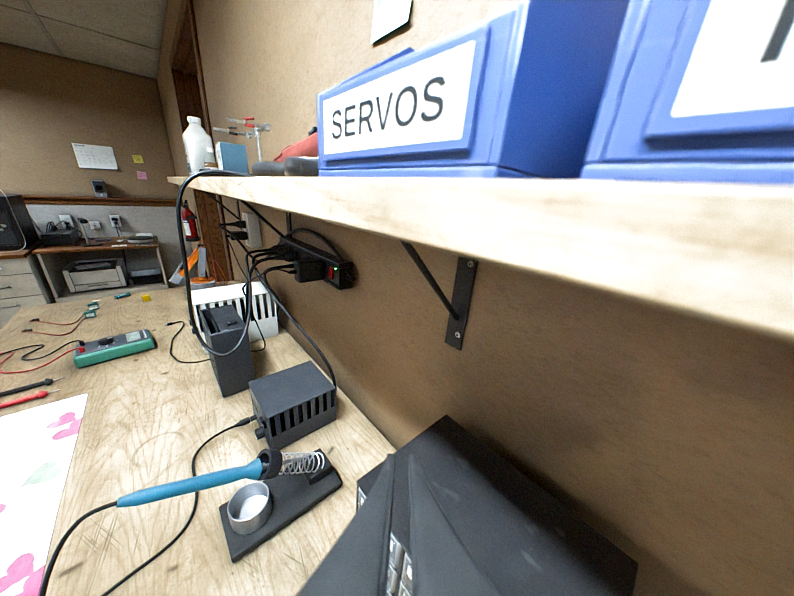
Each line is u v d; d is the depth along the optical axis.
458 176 0.078
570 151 0.097
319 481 0.418
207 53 1.004
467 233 0.068
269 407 0.458
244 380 0.598
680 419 0.198
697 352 0.184
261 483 0.380
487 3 0.241
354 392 0.608
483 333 0.316
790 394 0.157
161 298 1.037
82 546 0.328
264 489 0.382
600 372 0.232
